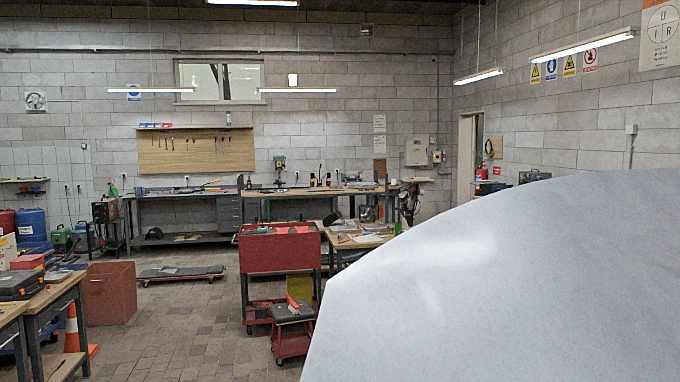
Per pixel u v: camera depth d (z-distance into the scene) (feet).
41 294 8.459
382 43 23.450
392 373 1.411
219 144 22.615
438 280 1.665
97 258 20.382
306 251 11.931
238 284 16.484
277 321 10.213
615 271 1.788
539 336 1.544
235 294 15.429
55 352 11.345
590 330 1.577
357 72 23.428
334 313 1.542
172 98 22.069
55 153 21.497
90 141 21.694
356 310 1.556
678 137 10.914
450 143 24.791
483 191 18.772
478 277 1.692
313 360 1.422
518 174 18.179
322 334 1.486
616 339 1.570
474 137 23.971
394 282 1.646
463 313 1.578
